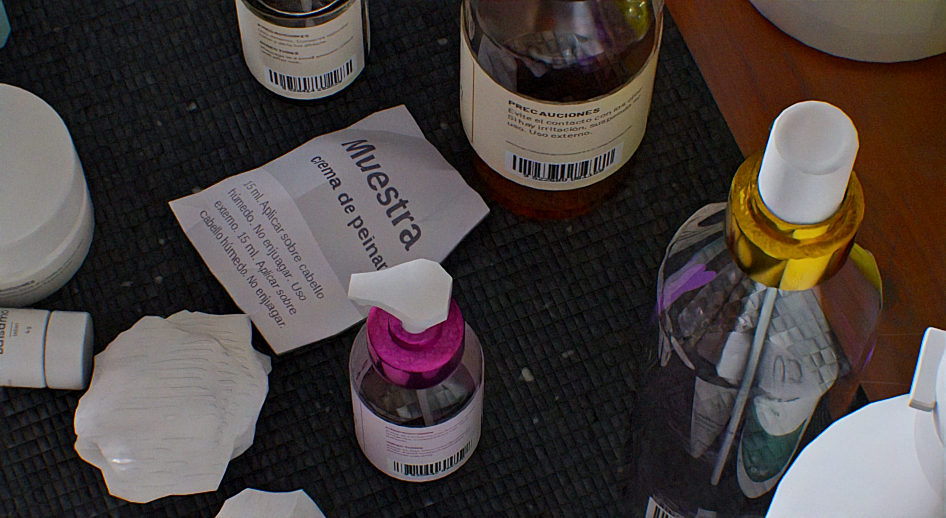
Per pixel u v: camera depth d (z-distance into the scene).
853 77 0.668
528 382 0.630
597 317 0.637
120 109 0.659
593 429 0.625
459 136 0.656
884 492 0.424
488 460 0.621
